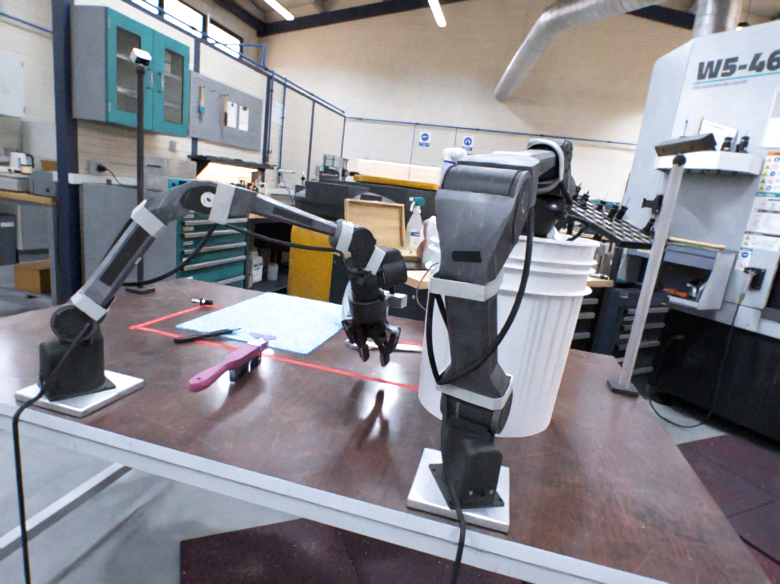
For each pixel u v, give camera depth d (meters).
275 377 0.937
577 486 0.691
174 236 2.704
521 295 0.485
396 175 8.770
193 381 0.759
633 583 0.533
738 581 0.539
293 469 0.647
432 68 8.245
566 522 0.607
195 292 1.496
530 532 0.580
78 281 2.973
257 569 1.388
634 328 1.066
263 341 0.978
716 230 2.791
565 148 0.648
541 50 5.230
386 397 0.910
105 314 0.790
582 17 4.256
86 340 0.733
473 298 0.464
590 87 7.695
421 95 8.380
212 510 1.634
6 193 2.953
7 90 4.485
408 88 8.412
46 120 5.234
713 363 2.823
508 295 0.744
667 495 0.696
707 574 0.544
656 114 3.245
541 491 0.668
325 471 0.652
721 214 2.766
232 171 4.385
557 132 7.949
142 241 0.731
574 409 0.964
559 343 0.792
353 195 2.521
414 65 8.310
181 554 1.406
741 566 0.564
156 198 0.722
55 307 1.185
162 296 1.404
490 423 0.582
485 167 0.460
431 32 8.133
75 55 2.647
